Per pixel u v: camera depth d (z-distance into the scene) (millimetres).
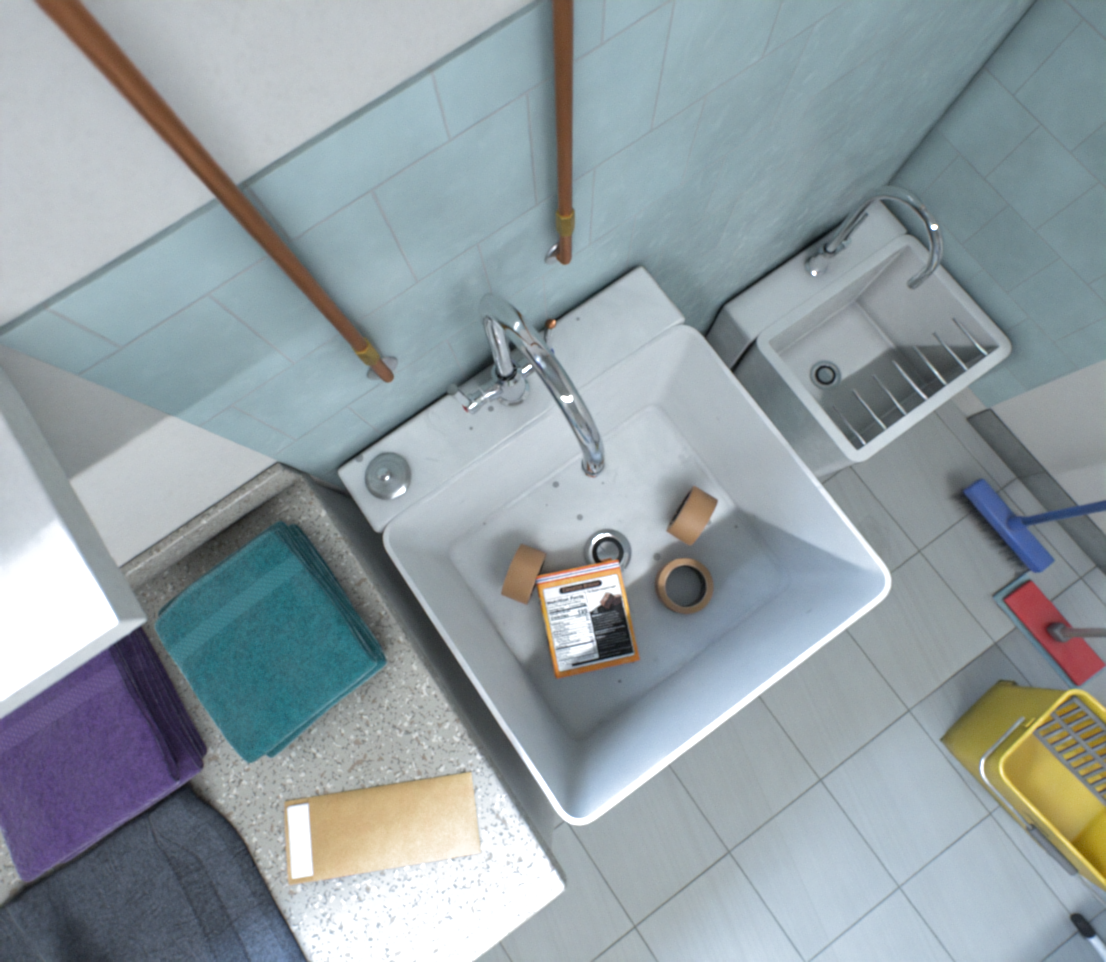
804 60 725
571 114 511
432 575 972
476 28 421
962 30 954
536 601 1150
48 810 696
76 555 341
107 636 342
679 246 994
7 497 348
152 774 703
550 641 1064
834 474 1736
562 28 427
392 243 548
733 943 1531
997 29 1048
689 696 958
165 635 733
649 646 1131
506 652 1089
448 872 747
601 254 839
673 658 1127
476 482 947
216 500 774
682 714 909
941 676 1632
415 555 957
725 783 1597
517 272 737
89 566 342
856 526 1707
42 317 398
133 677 752
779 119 819
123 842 755
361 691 787
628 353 907
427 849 748
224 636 726
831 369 1757
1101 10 982
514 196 601
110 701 717
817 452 1533
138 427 560
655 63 559
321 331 595
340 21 361
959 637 1649
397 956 732
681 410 1127
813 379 1752
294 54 360
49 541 343
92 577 339
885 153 1263
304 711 710
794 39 672
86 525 361
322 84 387
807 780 1594
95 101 320
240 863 748
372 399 788
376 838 751
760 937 1532
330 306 532
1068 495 1610
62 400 478
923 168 1392
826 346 1770
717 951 1529
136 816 766
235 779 771
